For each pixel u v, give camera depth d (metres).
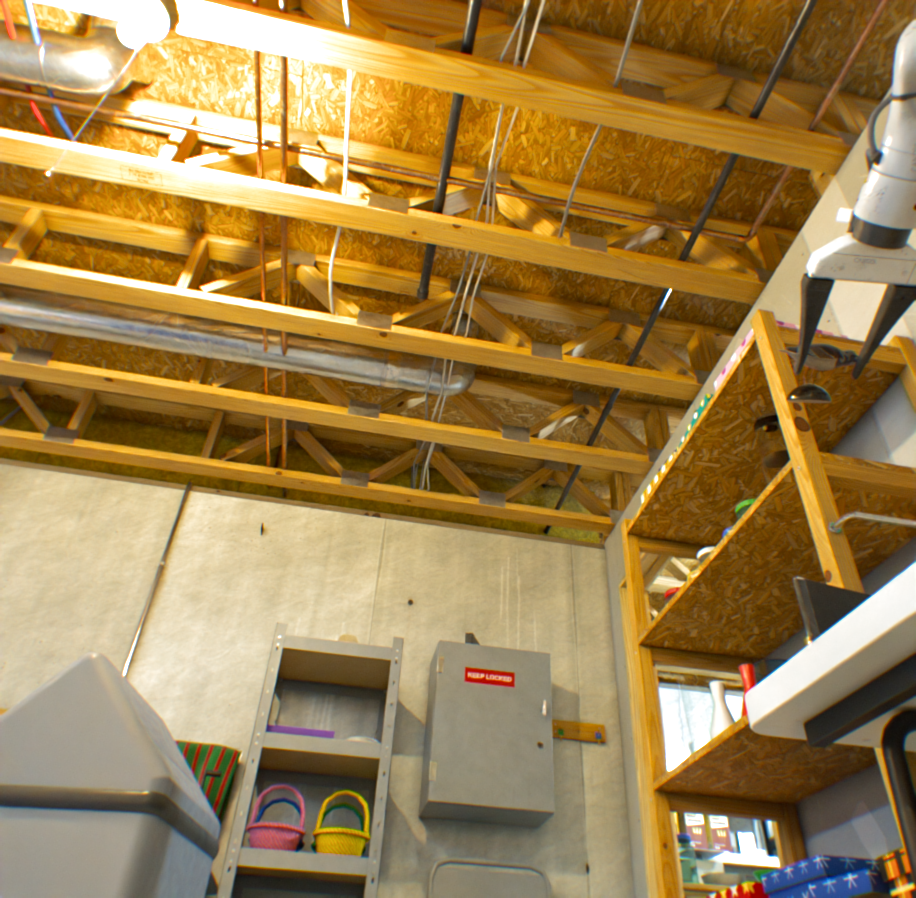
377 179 2.611
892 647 0.807
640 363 3.244
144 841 1.084
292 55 1.950
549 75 1.988
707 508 2.181
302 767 2.705
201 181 2.243
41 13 2.231
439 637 3.225
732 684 5.236
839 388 1.781
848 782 1.708
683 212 2.634
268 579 3.234
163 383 2.949
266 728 2.504
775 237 2.688
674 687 5.027
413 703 3.026
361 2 2.140
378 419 3.053
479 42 2.063
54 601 2.994
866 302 1.914
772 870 2.819
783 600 1.852
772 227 2.692
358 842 2.378
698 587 1.817
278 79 2.355
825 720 0.945
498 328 2.856
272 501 3.492
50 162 2.214
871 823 1.617
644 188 2.599
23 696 2.757
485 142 2.491
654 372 2.824
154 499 3.364
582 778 2.974
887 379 1.753
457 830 2.767
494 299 2.953
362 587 3.299
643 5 2.153
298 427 3.561
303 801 2.468
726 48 2.235
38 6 2.216
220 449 3.655
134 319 2.769
